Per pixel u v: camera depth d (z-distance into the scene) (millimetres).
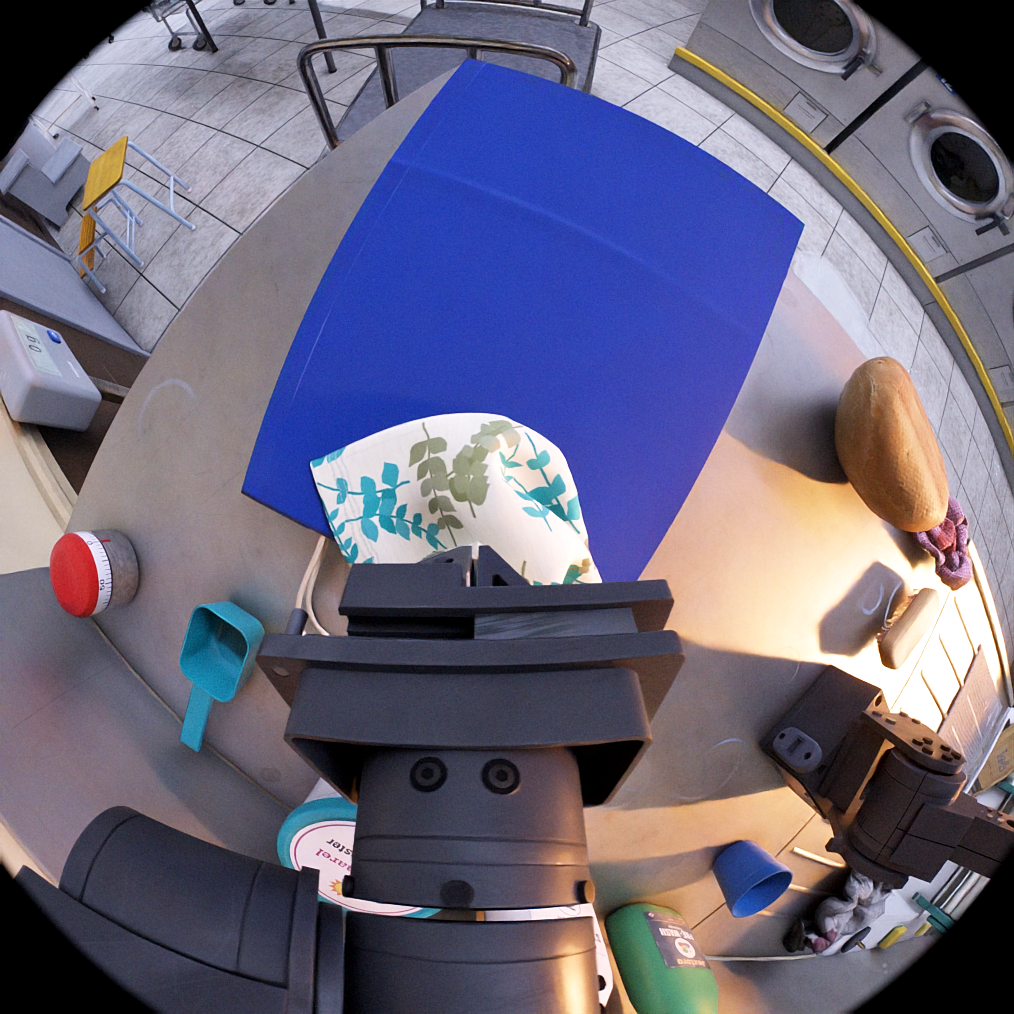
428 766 80
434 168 195
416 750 84
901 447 218
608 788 112
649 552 243
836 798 209
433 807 73
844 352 293
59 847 87
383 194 198
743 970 284
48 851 78
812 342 291
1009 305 775
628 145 188
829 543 294
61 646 205
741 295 208
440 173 195
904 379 209
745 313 211
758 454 288
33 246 718
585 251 205
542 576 208
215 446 263
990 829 73
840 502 294
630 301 211
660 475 231
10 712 122
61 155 743
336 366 219
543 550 206
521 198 199
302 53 442
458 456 209
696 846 294
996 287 791
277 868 60
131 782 176
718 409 222
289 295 265
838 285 1225
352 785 117
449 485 210
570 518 227
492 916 221
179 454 261
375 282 209
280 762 270
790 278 289
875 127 752
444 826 69
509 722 86
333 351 217
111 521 257
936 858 94
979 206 591
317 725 83
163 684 262
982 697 331
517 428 218
